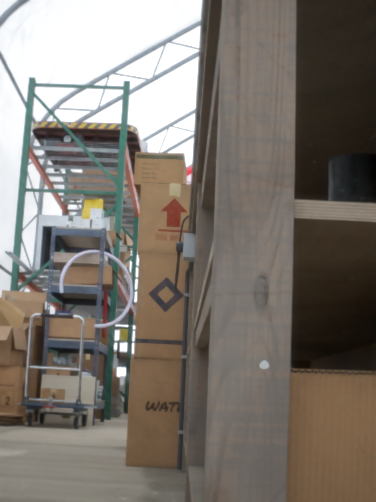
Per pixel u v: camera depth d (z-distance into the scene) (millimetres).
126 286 10837
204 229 2026
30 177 11811
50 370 7132
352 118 1544
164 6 10611
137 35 10968
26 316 7254
